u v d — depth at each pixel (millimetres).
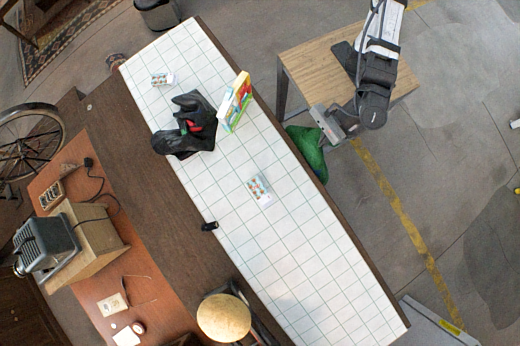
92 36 1892
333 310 861
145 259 1039
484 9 1888
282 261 876
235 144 905
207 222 888
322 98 891
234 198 893
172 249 883
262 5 1881
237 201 892
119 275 1034
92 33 1895
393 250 1735
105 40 1884
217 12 1881
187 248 883
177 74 923
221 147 905
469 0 1894
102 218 883
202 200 893
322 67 900
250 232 884
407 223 1746
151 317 1019
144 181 901
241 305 733
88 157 1049
